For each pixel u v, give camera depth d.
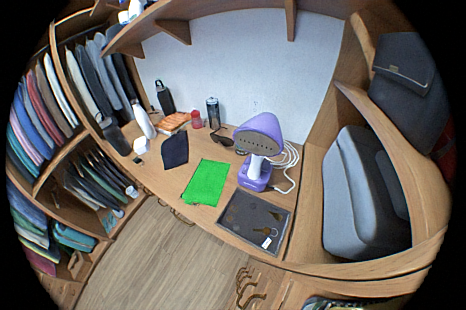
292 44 0.322
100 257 0.746
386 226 0.090
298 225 0.304
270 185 0.414
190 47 0.483
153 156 0.564
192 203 0.400
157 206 1.265
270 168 0.414
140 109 0.534
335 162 0.293
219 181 0.454
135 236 1.009
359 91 0.236
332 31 0.218
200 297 0.691
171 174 0.486
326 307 0.092
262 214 0.362
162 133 0.703
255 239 0.312
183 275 0.813
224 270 0.859
